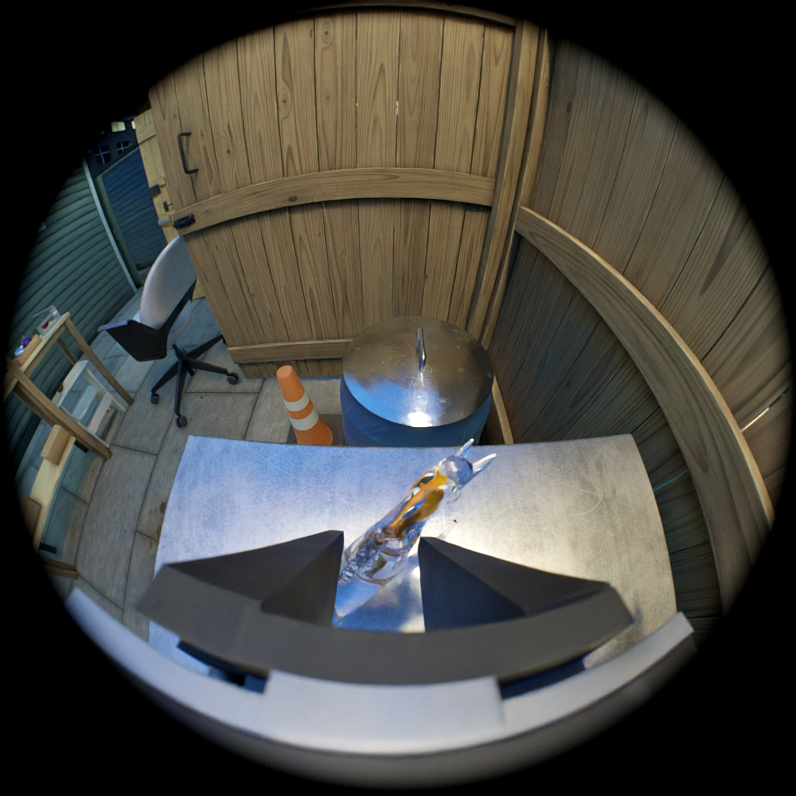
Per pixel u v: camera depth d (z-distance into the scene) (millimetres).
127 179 1683
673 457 216
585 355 438
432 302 996
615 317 310
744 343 105
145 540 716
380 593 161
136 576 590
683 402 188
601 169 260
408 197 647
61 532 521
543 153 411
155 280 650
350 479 221
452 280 917
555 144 353
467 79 332
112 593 479
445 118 444
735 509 91
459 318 1061
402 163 568
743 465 93
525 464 232
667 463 225
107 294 1837
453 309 1025
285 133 444
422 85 359
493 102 384
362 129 471
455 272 899
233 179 522
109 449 964
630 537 172
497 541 187
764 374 81
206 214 576
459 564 57
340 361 1231
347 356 574
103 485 815
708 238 120
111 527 690
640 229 232
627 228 259
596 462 229
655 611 112
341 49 248
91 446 802
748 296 89
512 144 435
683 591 131
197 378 1355
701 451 154
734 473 103
